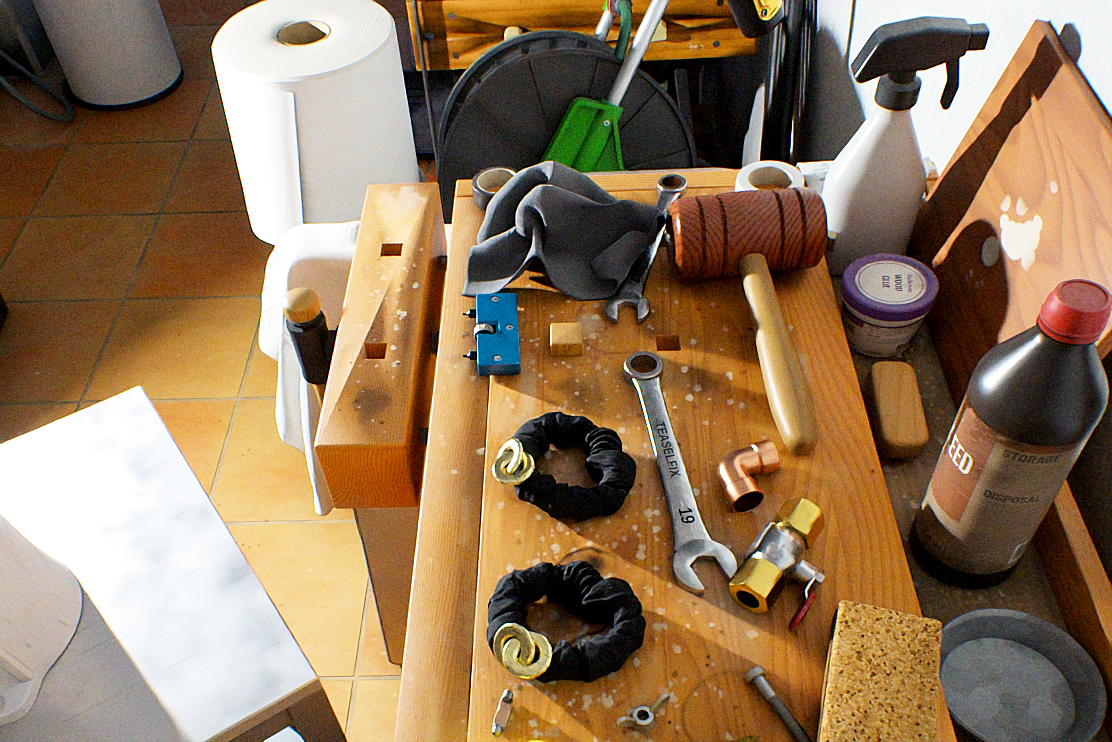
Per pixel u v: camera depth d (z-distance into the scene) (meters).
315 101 1.235
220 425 2.010
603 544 0.717
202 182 2.565
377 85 1.268
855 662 0.614
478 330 0.847
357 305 0.901
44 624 0.742
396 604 1.518
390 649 1.591
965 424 0.640
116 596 0.789
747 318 0.862
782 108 1.609
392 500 0.843
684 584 0.683
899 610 0.670
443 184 1.460
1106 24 0.727
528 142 1.442
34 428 2.030
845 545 0.705
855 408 0.789
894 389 0.816
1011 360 0.600
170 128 2.738
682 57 1.811
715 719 0.626
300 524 1.837
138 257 2.377
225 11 3.163
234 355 2.141
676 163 1.472
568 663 0.628
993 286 0.814
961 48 0.798
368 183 1.343
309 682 0.731
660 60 1.991
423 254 0.943
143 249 2.397
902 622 0.631
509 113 1.420
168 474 0.868
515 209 0.926
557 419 0.765
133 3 2.653
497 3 1.742
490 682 0.651
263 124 1.261
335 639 1.675
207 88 2.865
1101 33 0.734
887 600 0.675
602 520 0.731
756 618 0.671
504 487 0.755
